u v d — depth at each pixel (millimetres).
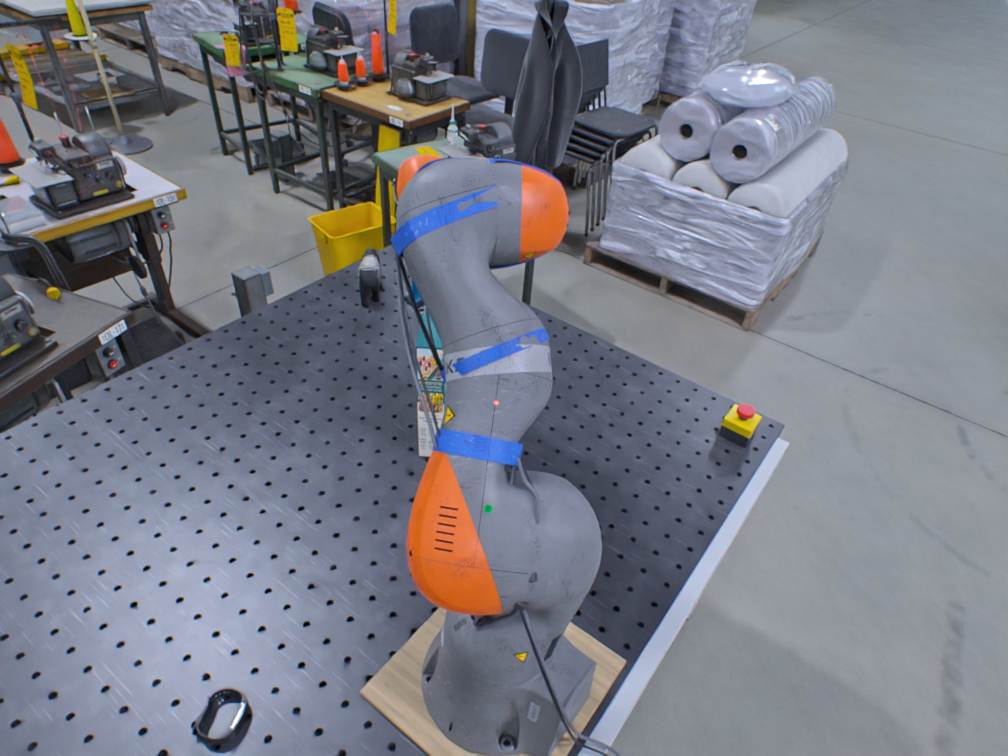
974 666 2080
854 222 4568
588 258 3790
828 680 2005
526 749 965
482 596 750
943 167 5554
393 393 1569
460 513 748
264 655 1063
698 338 3341
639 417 1574
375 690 1026
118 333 1851
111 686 1009
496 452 766
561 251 3920
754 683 1978
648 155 3312
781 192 3069
